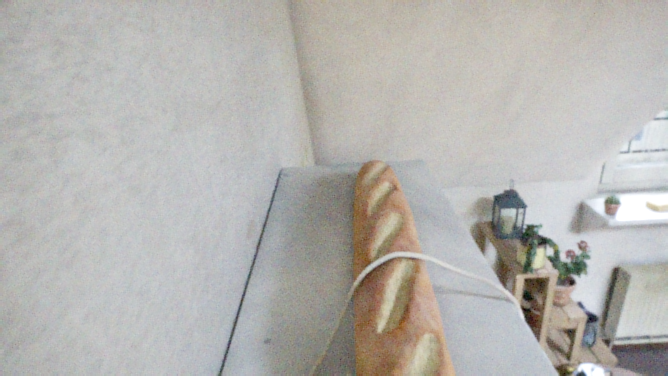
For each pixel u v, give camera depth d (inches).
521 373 10.78
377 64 46.81
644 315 83.14
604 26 43.29
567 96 53.84
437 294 13.91
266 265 16.15
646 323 83.93
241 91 16.45
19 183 4.74
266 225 19.21
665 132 76.63
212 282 11.43
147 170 7.93
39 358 4.88
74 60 5.88
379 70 47.72
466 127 59.31
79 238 5.76
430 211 19.49
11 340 4.49
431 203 20.27
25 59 4.94
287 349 12.05
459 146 64.01
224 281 12.57
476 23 42.11
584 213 78.64
